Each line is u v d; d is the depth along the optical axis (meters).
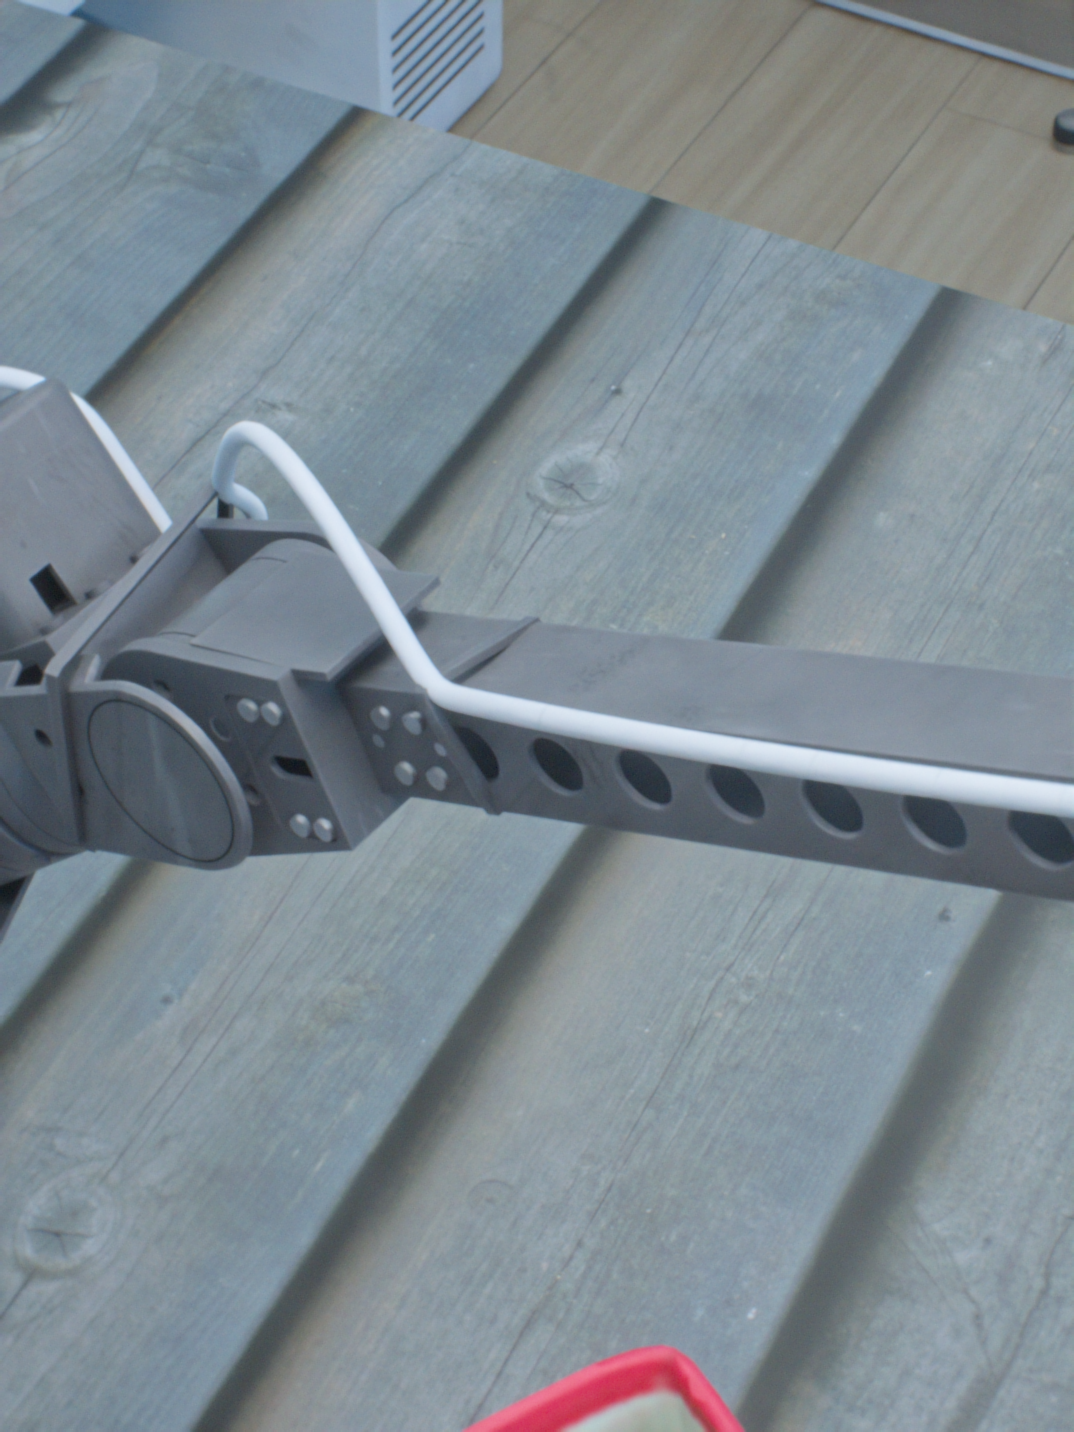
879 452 1.420
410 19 2.823
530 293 1.493
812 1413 1.074
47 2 1.949
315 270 1.500
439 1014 1.189
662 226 1.531
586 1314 1.099
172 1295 1.100
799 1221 1.128
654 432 1.425
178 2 2.481
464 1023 1.187
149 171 1.551
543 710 0.709
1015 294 2.855
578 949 1.213
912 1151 1.151
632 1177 1.140
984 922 1.228
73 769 0.827
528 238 1.522
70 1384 1.074
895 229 2.918
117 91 1.597
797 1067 1.176
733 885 1.238
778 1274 1.112
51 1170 1.135
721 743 0.662
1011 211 2.942
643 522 1.383
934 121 3.038
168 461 1.403
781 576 1.362
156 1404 1.069
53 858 0.907
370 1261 1.112
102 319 1.471
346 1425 1.065
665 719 0.712
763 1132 1.155
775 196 2.948
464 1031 1.184
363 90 2.447
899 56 3.113
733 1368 1.085
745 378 1.453
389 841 1.249
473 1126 1.154
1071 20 3.038
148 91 1.598
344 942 1.213
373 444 1.414
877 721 0.680
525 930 1.219
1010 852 0.661
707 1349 1.090
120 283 1.490
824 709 0.692
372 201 1.539
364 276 1.498
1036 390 1.453
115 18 2.523
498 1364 1.084
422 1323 1.094
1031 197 2.958
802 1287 1.109
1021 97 3.070
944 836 0.691
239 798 0.788
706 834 0.722
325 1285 1.104
